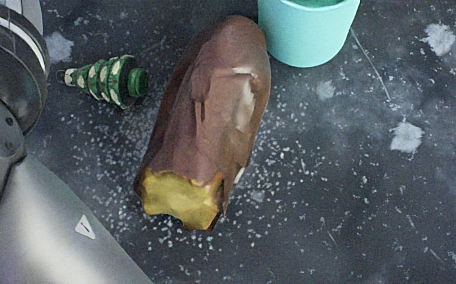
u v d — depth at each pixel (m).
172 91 0.687
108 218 0.701
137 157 0.716
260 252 0.695
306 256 0.695
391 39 0.751
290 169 0.716
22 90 0.443
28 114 0.451
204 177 0.656
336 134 0.725
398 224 0.704
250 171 0.714
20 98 0.440
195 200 0.664
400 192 0.711
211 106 0.670
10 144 0.420
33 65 0.467
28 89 0.448
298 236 0.699
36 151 0.716
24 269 0.416
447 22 0.757
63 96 0.731
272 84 0.737
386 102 0.734
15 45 0.461
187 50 0.703
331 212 0.705
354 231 0.701
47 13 0.753
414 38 0.752
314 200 0.708
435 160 0.720
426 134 0.726
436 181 0.715
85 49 0.744
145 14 0.754
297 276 0.690
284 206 0.706
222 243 0.697
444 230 0.703
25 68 0.461
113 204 0.704
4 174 0.416
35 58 0.470
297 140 0.723
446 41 0.752
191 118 0.668
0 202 0.415
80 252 0.428
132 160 0.715
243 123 0.683
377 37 0.752
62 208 0.429
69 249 0.425
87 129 0.723
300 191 0.710
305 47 0.707
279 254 0.695
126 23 0.751
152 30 0.750
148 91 0.733
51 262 0.420
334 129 0.726
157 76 0.738
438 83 0.740
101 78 0.705
